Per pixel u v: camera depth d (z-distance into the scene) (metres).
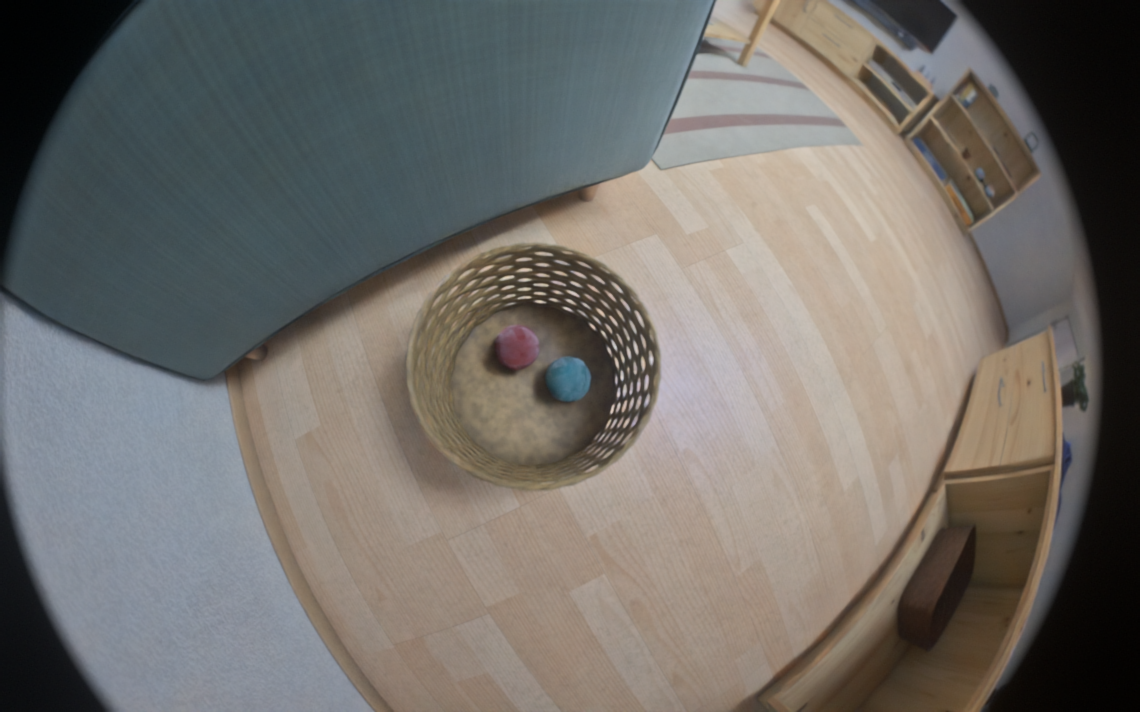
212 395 0.420
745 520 0.510
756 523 0.509
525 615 0.460
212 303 0.284
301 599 0.399
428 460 0.509
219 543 0.302
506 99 0.282
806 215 0.685
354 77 0.181
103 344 0.168
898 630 0.363
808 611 0.464
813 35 1.019
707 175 0.679
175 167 0.128
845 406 0.569
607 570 0.484
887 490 0.529
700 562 0.491
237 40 0.082
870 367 0.597
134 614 0.090
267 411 0.506
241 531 0.362
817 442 0.548
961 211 0.826
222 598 0.248
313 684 0.292
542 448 0.517
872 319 0.629
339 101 0.194
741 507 0.515
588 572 0.482
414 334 0.390
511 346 0.489
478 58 0.221
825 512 0.516
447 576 0.469
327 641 0.386
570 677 0.434
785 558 0.493
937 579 0.310
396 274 0.577
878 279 0.666
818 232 0.675
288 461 0.490
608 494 0.512
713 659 0.444
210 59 0.078
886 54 0.716
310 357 0.534
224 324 0.326
